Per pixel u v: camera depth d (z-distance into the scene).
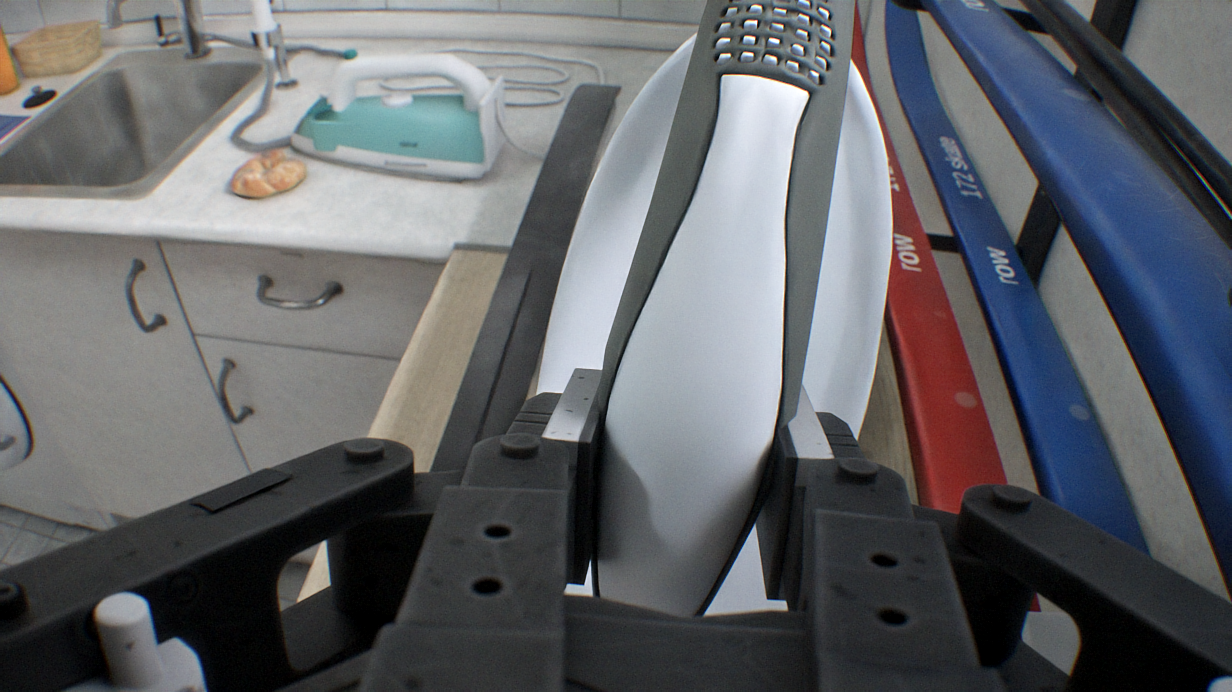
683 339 0.111
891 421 0.668
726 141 0.119
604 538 0.115
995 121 0.637
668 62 0.185
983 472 0.351
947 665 0.051
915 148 0.891
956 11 0.360
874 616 0.058
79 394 1.180
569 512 0.102
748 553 0.157
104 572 0.064
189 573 0.068
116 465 1.306
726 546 0.113
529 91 1.132
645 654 0.062
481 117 0.885
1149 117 0.292
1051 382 0.404
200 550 0.070
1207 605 0.064
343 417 1.108
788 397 0.115
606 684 0.058
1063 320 0.490
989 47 0.314
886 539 0.070
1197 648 0.058
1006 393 0.576
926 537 0.070
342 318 0.978
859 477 0.093
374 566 0.092
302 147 0.978
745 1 0.128
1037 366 0.415
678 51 0.186
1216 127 0.321
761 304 0.112
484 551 0.065
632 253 0.176
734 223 0.115
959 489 0.343
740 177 0.117
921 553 0.067
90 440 1.267
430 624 0.054
